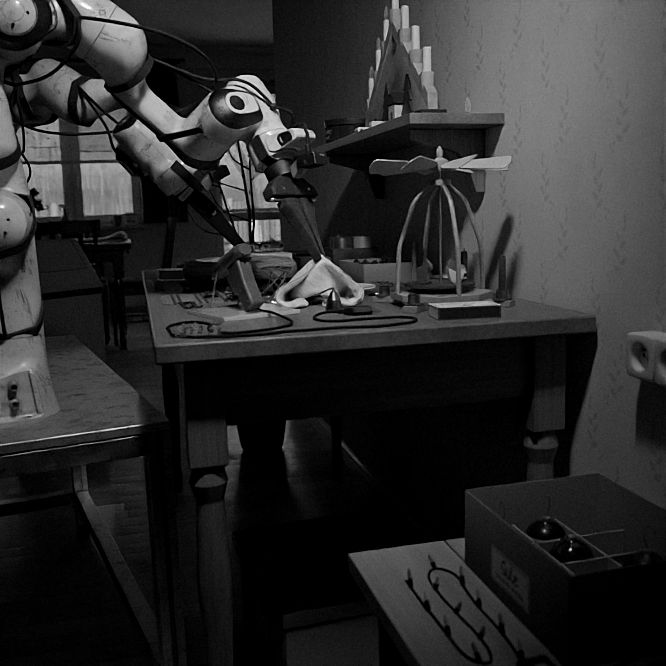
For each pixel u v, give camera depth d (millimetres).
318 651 1481
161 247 7746
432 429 2065
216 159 1517
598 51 1226
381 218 2365
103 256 5488
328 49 2832
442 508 2031
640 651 845
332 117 2842
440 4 1818
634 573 827
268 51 7701
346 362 1236
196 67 7576
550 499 1103
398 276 1433
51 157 7291
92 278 3558
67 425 1287
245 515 2468
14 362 1309
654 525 995
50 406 1354
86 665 1654
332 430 2800
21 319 1309
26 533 2367
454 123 1526
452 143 1623
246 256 1379
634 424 1204
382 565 1089
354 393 1247
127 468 2960
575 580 810
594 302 1289
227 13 6337
